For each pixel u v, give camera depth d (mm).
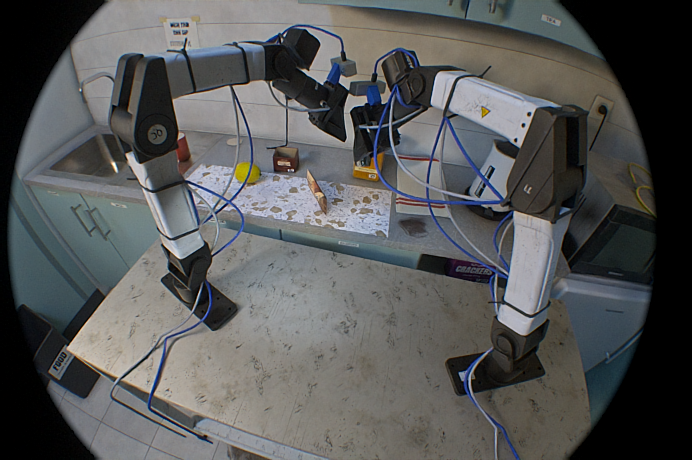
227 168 1052
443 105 427
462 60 881
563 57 787
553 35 548
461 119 1017
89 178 991
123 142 370
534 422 443
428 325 583
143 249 1167
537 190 316
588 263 774
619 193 687
